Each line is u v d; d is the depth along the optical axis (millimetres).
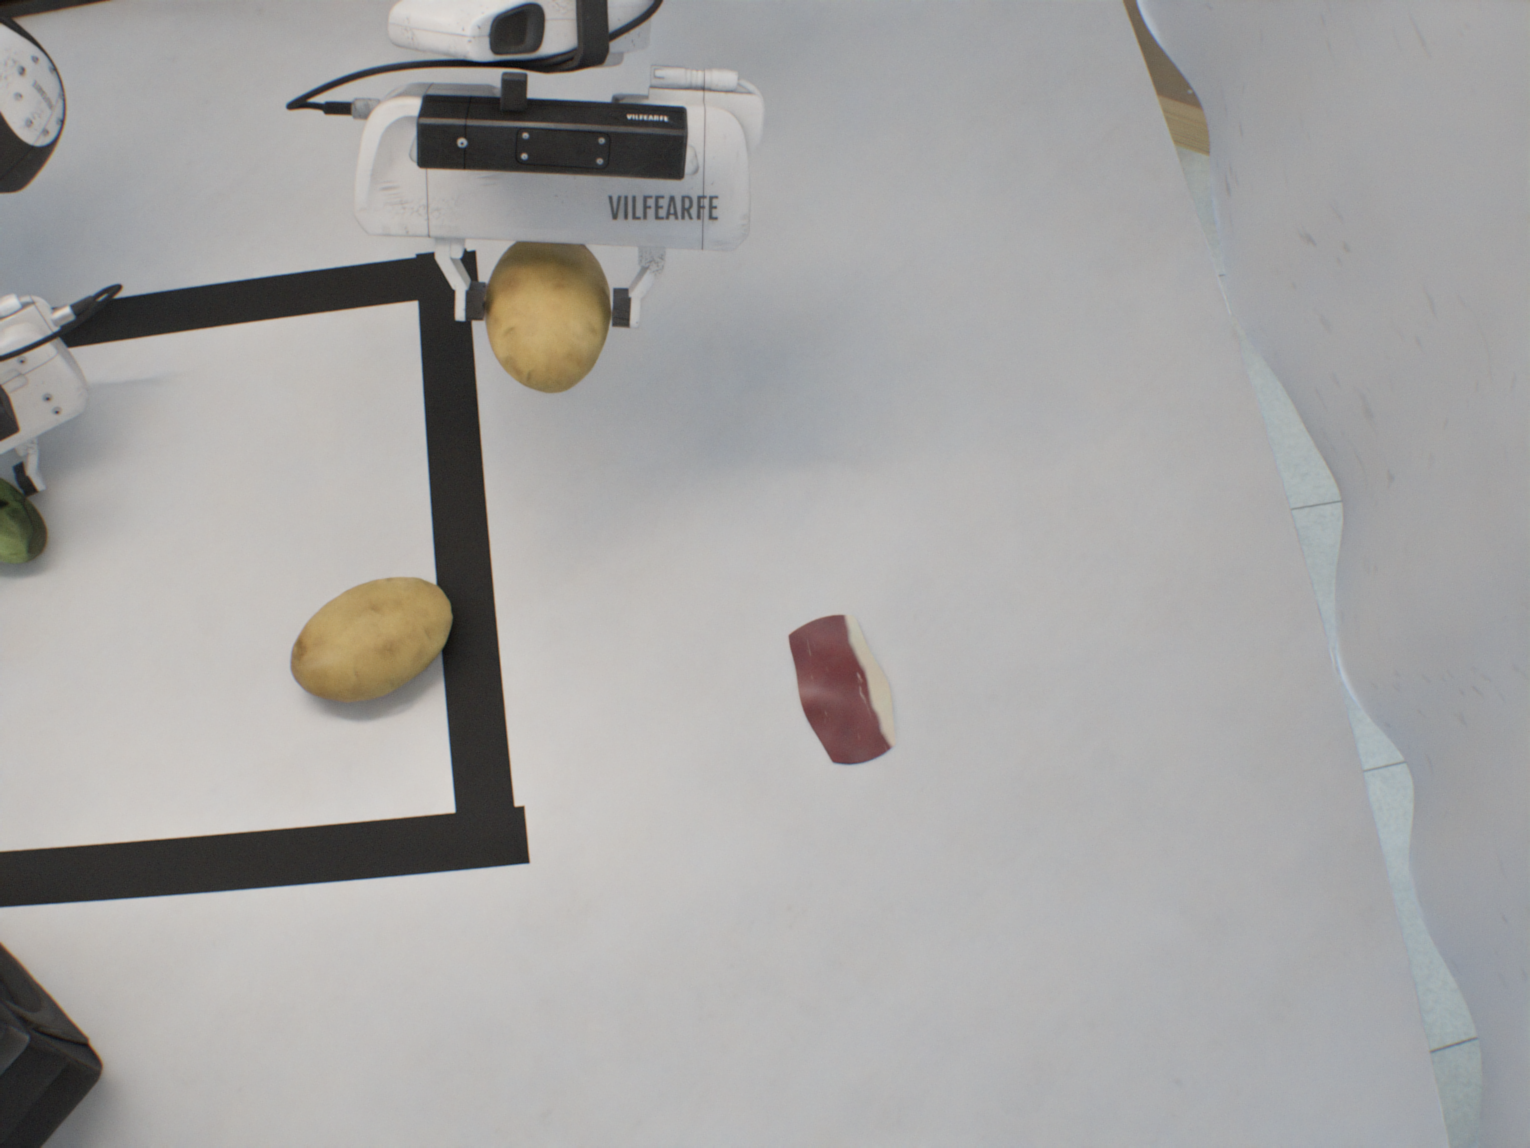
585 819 946
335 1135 869
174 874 919
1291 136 982
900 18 1184
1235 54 1095
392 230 789
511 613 992
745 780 960
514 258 834
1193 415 1068
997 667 994
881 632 999
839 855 946
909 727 977
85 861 918
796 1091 893
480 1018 899
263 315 1062
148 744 948
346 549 1002
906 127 1145
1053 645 1001
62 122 860
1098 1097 898
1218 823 963
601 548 1011
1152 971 927
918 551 1021
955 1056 904
